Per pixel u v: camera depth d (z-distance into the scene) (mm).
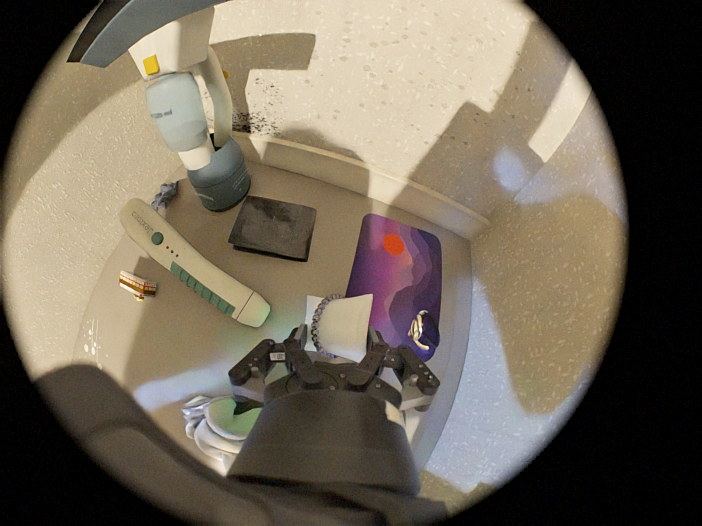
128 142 203
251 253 259
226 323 208
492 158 173
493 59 75
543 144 101
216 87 172
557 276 85
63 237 120
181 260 176
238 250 256
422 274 256
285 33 145
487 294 207
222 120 217
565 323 53
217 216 286
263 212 268
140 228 164
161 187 299
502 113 119
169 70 93
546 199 118
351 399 55
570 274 65
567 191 77
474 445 65
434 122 185
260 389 90
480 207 246
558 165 89
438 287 246
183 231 268
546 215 117
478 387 132
